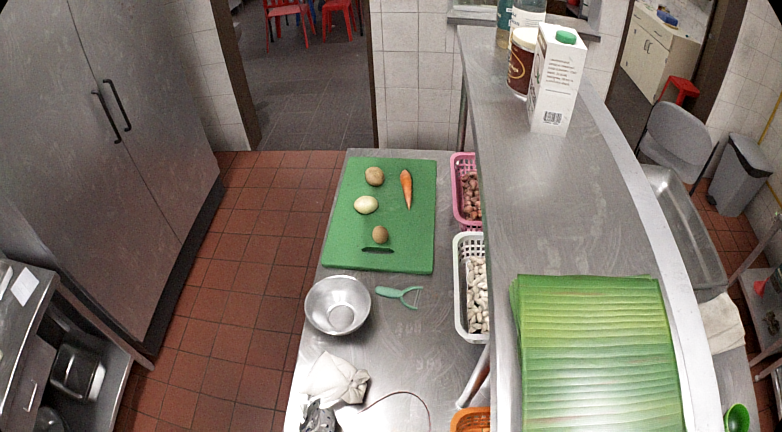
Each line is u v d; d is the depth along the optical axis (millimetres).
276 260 2087
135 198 1477
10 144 741
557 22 1861
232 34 2162
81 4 911
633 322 352
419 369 817
